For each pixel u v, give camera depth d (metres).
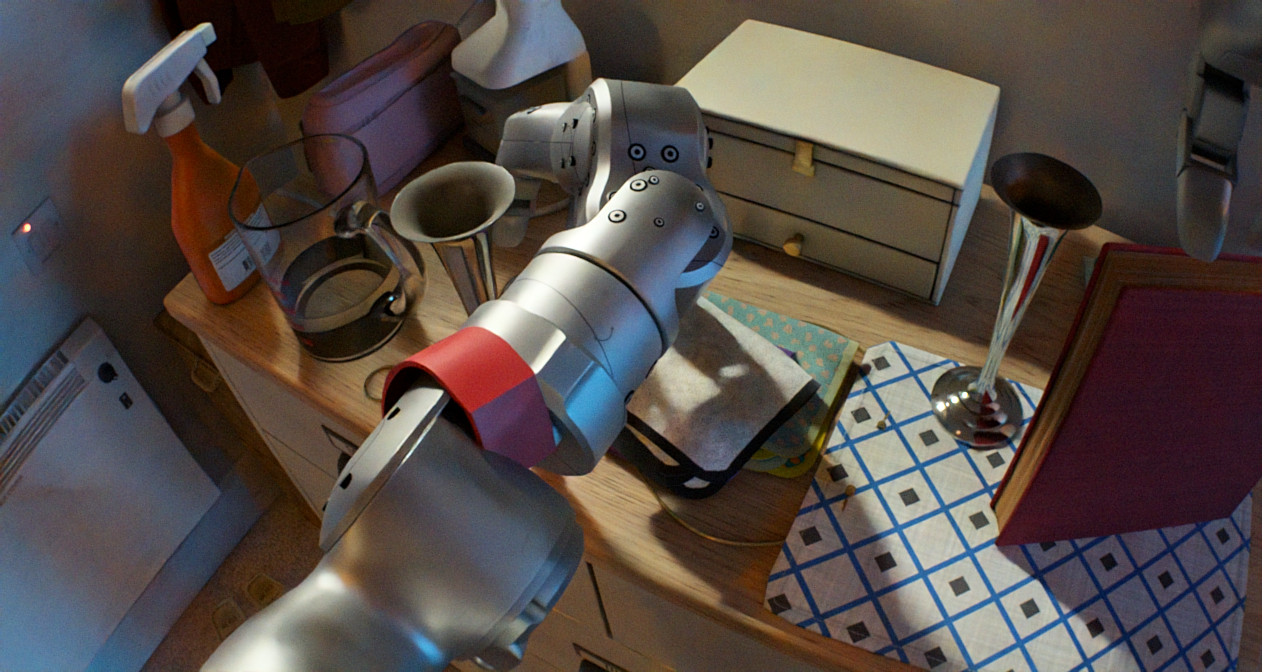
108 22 0.845
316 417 0.619
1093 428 0.339
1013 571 0.416
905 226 0.525
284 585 1.345
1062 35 0.532
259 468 1.437
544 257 0.287
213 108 1.092
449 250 0.390
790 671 0.471
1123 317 0.283
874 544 0.440
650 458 0.478
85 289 0.981
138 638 1.221
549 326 0.259
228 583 1.371
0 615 0.835
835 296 0.572
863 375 0.520
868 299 0.568
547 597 0.227
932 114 0.530
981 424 0.474
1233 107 0.213
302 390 0.554
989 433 0.473
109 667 1.155
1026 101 0.595
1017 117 0.610
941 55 0.612
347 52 1.016
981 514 0.444
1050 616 0.394
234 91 1.117
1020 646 0.385
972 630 0.396
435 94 0.701
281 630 0.184
